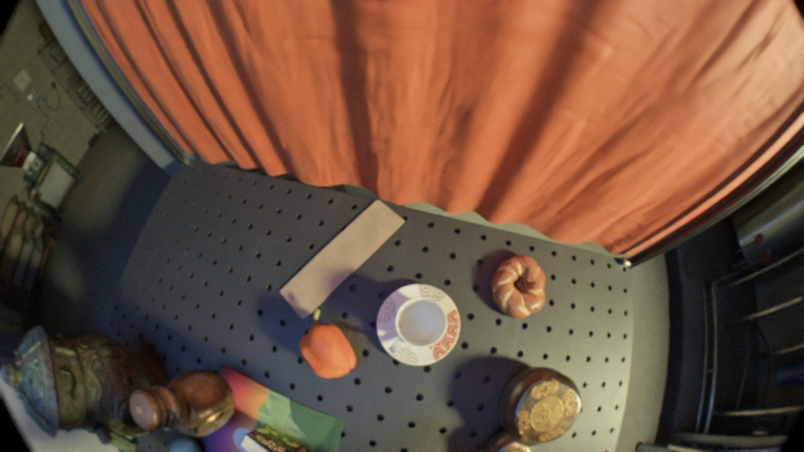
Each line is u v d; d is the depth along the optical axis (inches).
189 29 8.20
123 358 8.73
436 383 13.73
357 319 15.62
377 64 9.57
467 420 12.48
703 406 24.60
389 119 12.23
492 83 9.15
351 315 15.73
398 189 17.74
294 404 12.57
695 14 3.00
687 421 24.30
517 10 6.20
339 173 19.15
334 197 19.86
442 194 17.69
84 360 5.52
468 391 13.42
